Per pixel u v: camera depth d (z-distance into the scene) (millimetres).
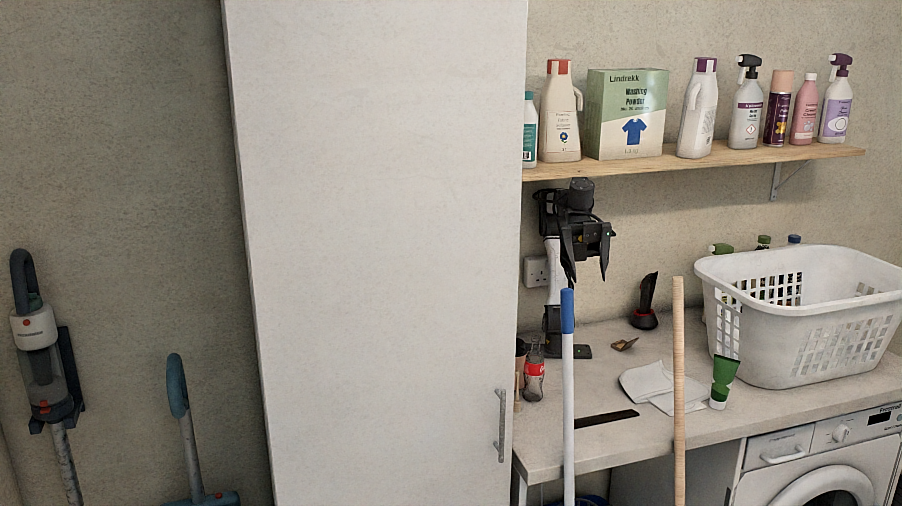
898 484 2719
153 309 1737
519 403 1689
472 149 1241
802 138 2015
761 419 1663
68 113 1533
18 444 1741
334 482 1384
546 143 1764
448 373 1382
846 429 1794
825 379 1826
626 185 2049
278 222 1176
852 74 2176
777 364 1745
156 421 1838
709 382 1827
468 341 1372
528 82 1848
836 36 2109
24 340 1542
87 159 1576
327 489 1385
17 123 1507
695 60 1805
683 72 1984
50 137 1537
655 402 1728
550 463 1508
